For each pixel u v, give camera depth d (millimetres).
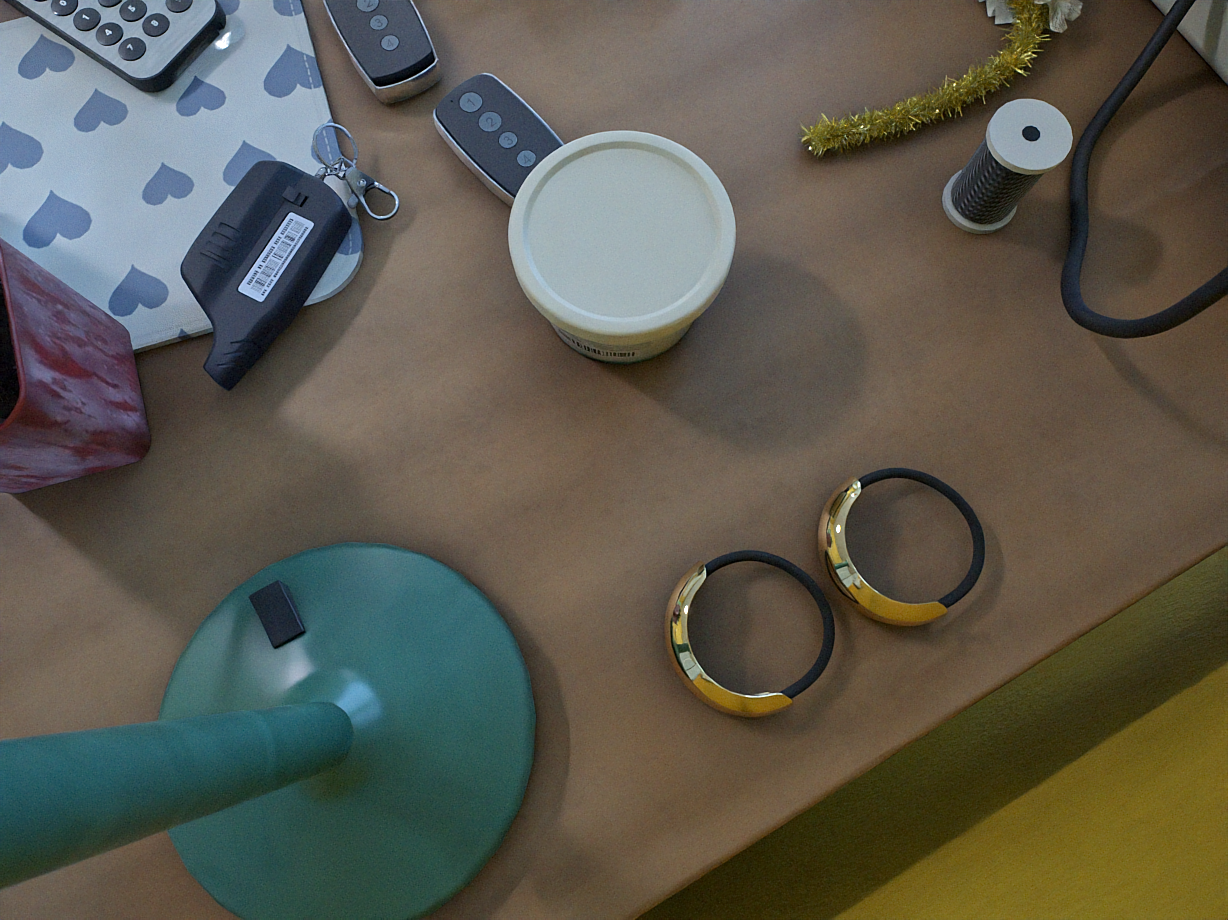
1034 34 352
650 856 282
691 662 280
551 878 281
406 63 348
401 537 311
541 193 291
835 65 359
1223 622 381
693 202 289
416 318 333
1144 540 306
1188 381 321
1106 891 233
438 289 336
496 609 295
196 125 353
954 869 297
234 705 276
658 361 327
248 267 320
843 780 288
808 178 346
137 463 320
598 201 290
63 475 309
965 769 387
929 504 311
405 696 274
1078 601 301
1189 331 326
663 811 286
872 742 290
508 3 370
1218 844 225
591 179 292
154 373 329
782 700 279
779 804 286
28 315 257
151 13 357
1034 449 315
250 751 189
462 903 280
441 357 329
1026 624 299
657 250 285
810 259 337
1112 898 228
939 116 351
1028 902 250
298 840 265
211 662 284
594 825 285
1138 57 343
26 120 354
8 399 260
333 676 272
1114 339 326
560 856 283
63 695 299
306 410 324
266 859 267
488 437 320
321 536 311
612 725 293
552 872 282
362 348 330
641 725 293
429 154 351
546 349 329
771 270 336
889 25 364
